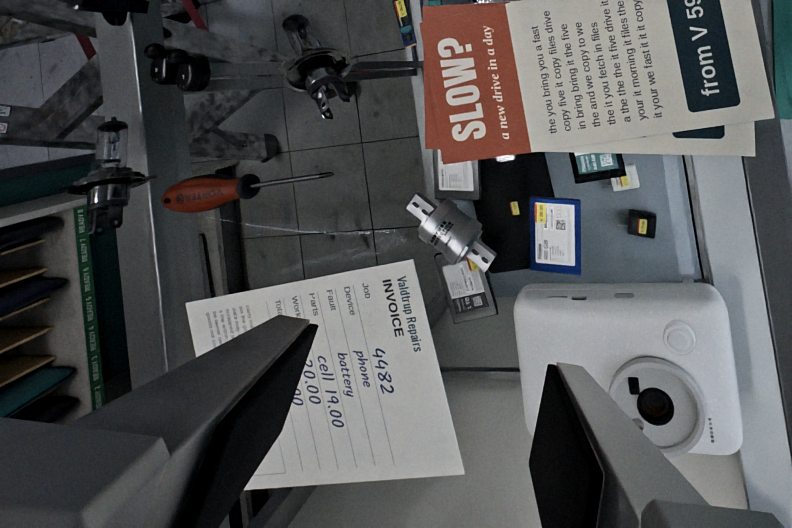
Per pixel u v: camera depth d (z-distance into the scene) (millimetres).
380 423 282
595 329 218
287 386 70
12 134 877
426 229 246
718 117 232
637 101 242
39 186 1186
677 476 58
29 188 1166
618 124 244
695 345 207
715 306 211
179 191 291
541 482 73
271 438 70
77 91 915
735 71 231
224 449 50
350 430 287
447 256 245
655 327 211
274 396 64
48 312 1035
